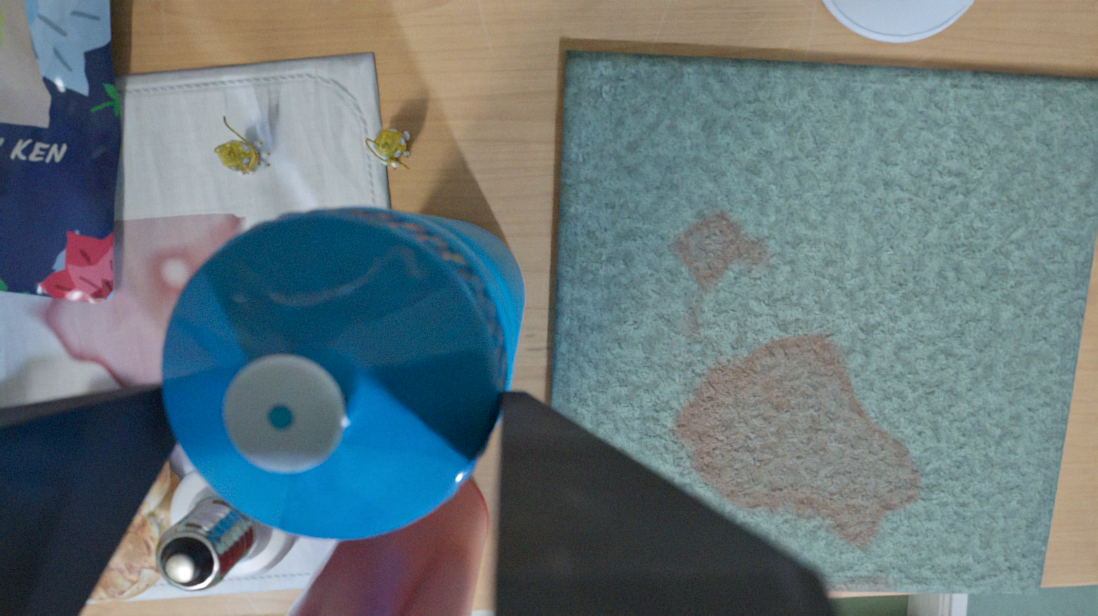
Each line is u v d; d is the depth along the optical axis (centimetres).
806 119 28.5
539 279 29.9
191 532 20.2
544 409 10.9
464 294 11.8
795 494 31.0
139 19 28.0
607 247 29.2
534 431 9.0
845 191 29.0
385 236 11.5
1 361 30.0
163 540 20.3
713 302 29.7
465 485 29.9
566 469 7.0
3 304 29.7
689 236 29.3
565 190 28.8
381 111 28.7
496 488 6.2
